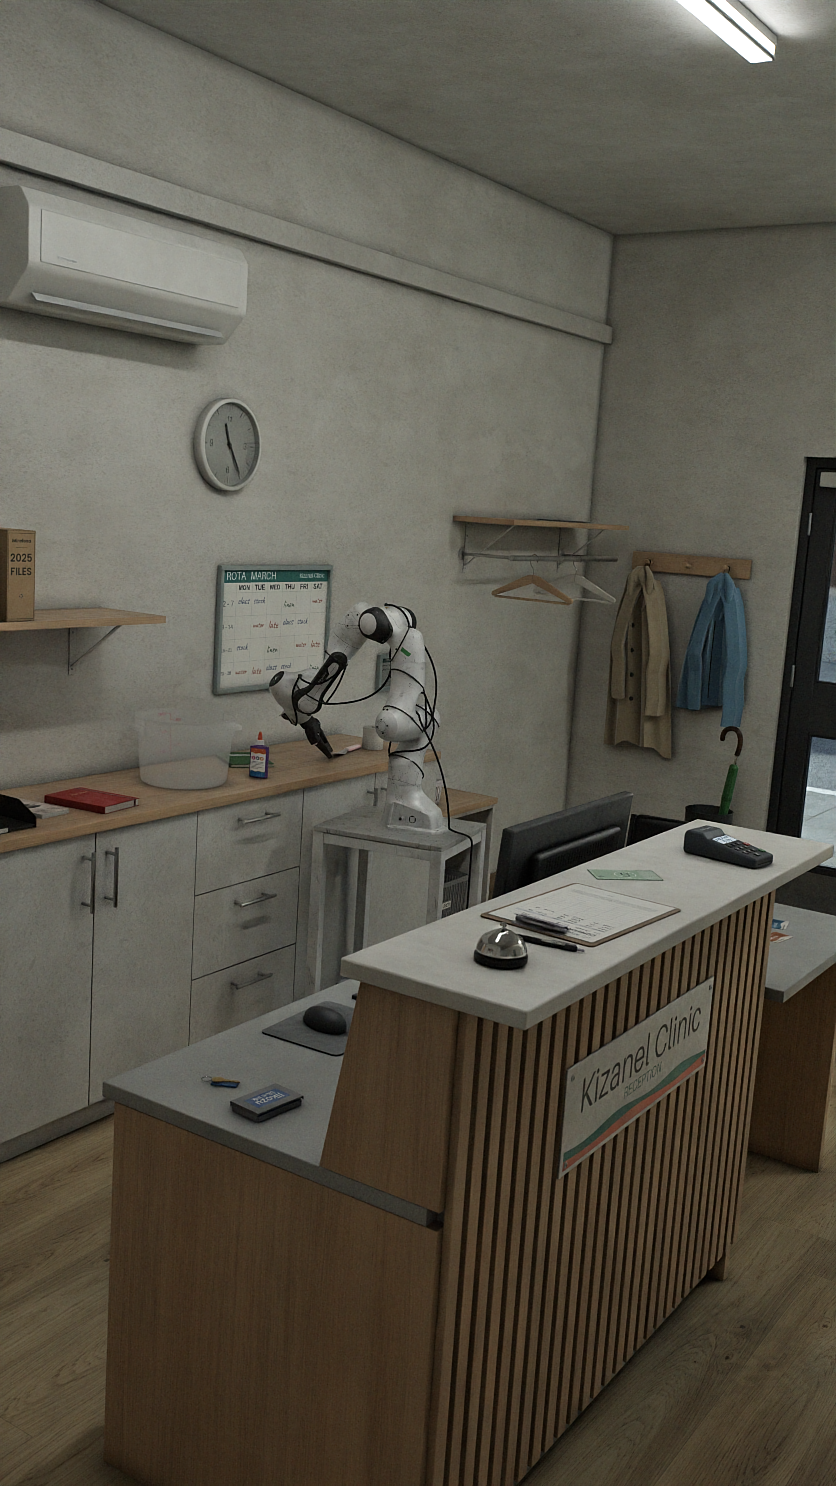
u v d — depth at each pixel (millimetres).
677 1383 2930
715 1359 3023
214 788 4224
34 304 3728
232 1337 2365
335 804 4630
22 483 3937
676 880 2712
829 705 6368
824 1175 3915
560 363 6405
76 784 4154
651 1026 2646
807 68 4083
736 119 4634
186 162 4280
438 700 5956
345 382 5095
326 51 4205
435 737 5980
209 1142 2346
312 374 4931
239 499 4707
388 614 4341
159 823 3930
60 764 4212
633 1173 2700
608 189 5728
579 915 2416
